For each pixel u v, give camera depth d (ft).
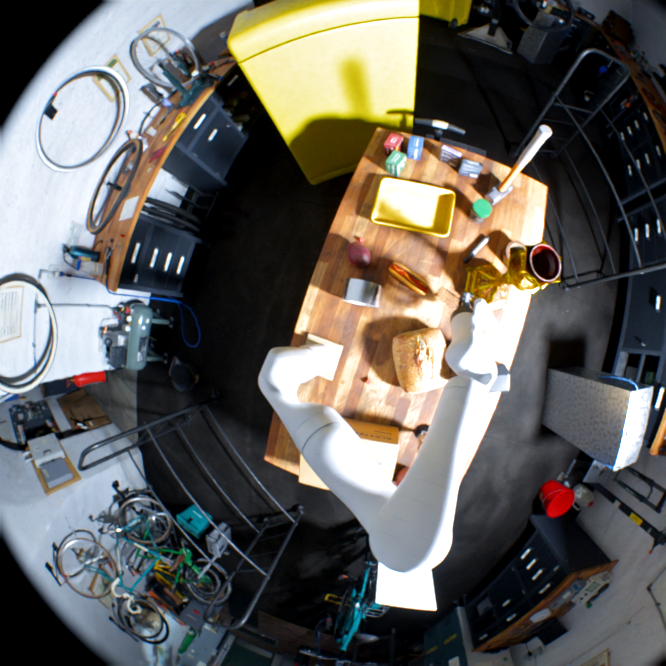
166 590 2.927
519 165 1.831
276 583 5.769
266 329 5.527
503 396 5.309
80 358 3.245
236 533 5.757
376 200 2.509
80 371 3.253
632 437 2.519
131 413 5.892
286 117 3.020
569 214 5.122
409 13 1.384
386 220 2.615
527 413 5.285
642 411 2.504
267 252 5.496
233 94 3.889
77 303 2.926
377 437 2.306
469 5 3.669
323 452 1.027
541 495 5.051
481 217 2.374
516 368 5.284
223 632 5.803
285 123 3.151
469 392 1.138
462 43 5.037
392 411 2.658
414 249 2.616
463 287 2.600
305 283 5.464
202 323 5.618
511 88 5.044
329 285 2.663
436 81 5.187
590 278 5.133
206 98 2.803
